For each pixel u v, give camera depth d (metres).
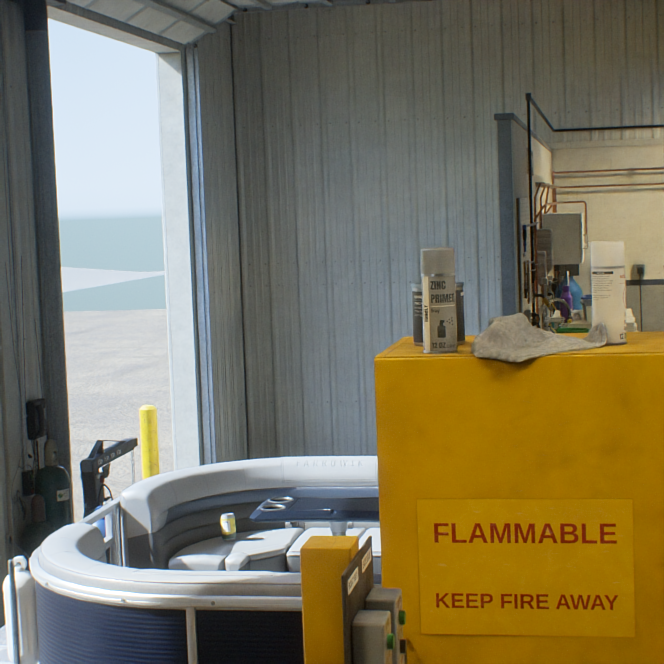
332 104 15.176
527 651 2.769
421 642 2.805
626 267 14.784
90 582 5.080
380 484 2.790
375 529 6.988
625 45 14.586
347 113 15.161
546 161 13.499
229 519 6.808
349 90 15.116
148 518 6.552
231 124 15.333
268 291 15.483
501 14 14.780
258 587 4.882
